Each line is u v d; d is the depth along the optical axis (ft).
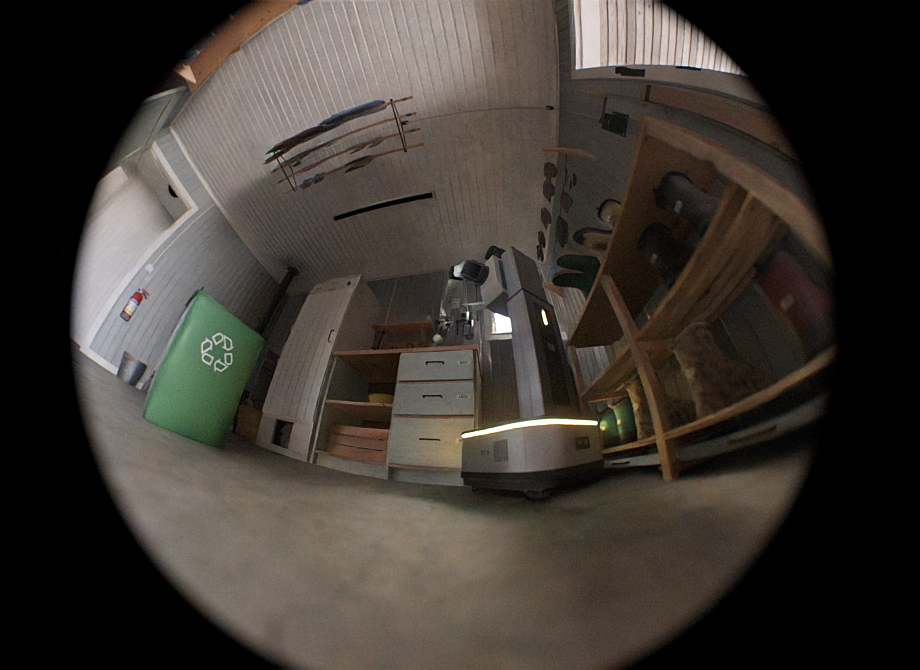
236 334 2.126
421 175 6.067
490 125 4.741
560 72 3.111
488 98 4.095
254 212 6.384
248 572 0.206
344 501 1.305
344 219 7.284
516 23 2.248
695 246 1.653
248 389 5.393
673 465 1.103
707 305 1.317
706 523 0.310
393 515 1.163
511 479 1.864
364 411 5.000
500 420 5.534
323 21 1.817
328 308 6.368
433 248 8.496
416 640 0.165
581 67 2.431
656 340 1.795
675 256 1.289
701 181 1.151
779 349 0.677
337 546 0.544
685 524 0.387
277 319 9.613
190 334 1.511
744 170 0.394
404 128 4.805
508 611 0.258
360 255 8.720
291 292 10.566
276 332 9.112
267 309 7.616
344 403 4.524
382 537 0.740
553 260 6.341
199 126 2.854
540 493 1.764
